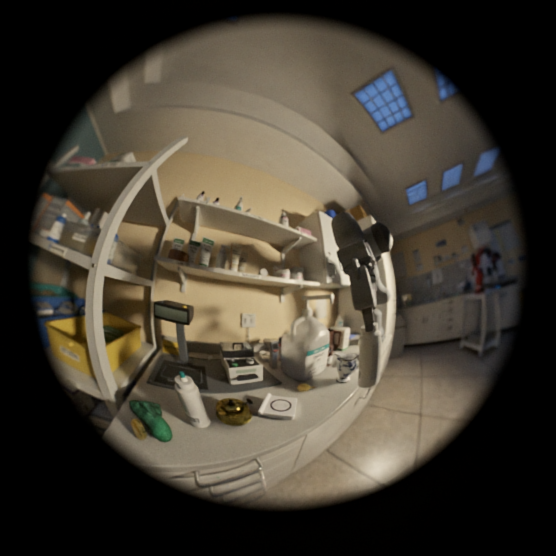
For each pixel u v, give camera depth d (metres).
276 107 0.429
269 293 0.804
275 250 0.911
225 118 0.411
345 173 1.120
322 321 1.000
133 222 0.362
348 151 0.915
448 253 0.714
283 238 0.817
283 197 1.112
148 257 0.429
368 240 0.293
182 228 0.585
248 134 0.621
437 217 0.799
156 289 0.430
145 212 0.323
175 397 0.090
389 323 0.720
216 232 0.706
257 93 0.300
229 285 0.681
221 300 0.634
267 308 0.770
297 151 0.811
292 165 0.981
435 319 0.642
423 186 0.719
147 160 0.365
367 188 1.240
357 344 0.610
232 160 0.886
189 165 0.644
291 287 0.768
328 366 0.417
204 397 0.150
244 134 0.615
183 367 0.257
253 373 0.318
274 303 0.805
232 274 0.485
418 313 1.043
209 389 0.195
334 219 0.318
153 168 0.157
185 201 0.428
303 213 1.206
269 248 0.887
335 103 0.330
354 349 0.545
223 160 0.843
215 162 0.791
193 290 0.561
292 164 0.968
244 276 0.509
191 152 0.650
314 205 1.375
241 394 0.219
